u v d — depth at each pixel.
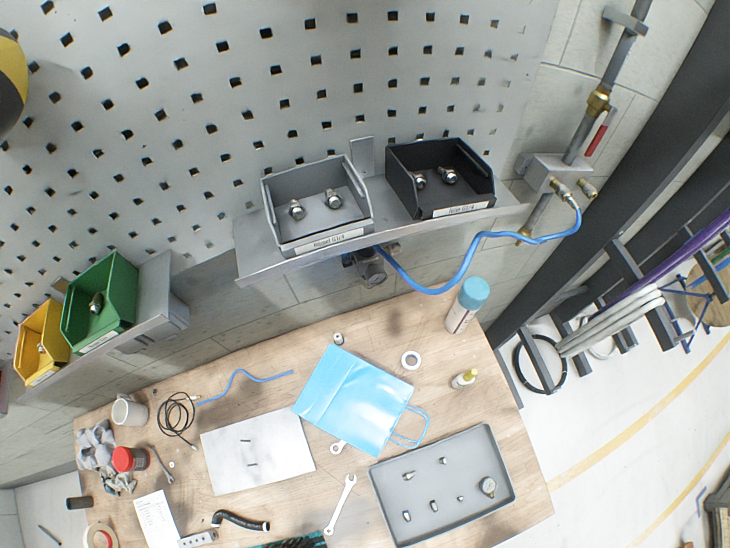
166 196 0.237
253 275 0.265
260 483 0.643
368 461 0.662
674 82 0.171
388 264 0.632
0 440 0.562
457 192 0.301
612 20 0.107
